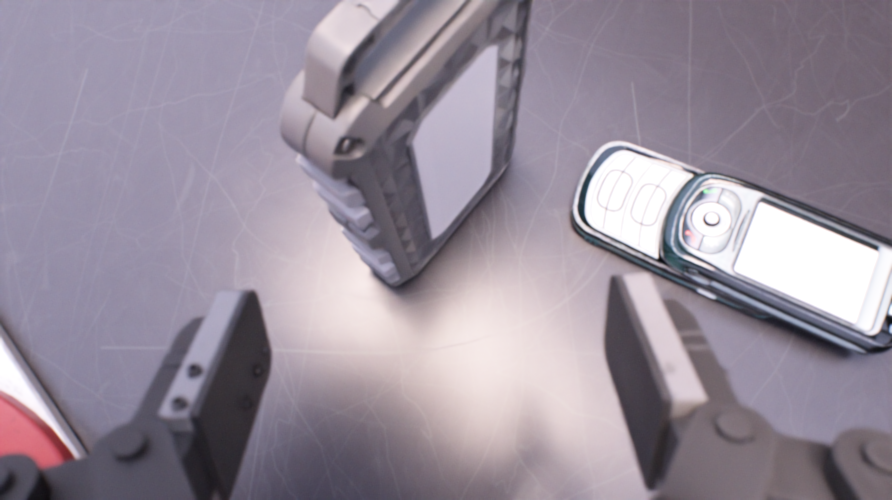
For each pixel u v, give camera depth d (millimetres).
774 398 263
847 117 295
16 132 322
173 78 324
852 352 266
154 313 291
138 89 324
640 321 115
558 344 275
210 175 308
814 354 267
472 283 285
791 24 310
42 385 285
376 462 267
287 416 275
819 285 252
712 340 272
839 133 293
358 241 234
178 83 323
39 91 328
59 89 327
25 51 335
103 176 312
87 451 276
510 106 236
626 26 315
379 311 284
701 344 115
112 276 297
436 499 261
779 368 267
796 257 256
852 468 85
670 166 283
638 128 300
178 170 310
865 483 83
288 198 302
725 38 310
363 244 234
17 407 265
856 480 83
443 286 286
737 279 255
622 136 300
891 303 249
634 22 316
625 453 262
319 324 285
